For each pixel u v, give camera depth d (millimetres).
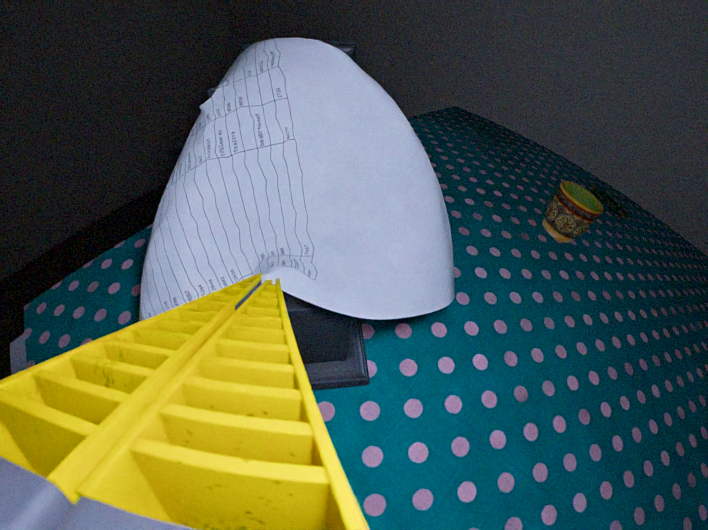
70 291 263
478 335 280
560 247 396
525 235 404
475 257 359
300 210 160
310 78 132
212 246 138
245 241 152
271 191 148
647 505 148
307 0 1025
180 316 77
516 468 190
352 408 225
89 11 824
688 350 270
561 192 367
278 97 131
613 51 468
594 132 639
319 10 1029
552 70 624
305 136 141
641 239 461
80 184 1363
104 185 1514
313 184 155
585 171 666
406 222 161
